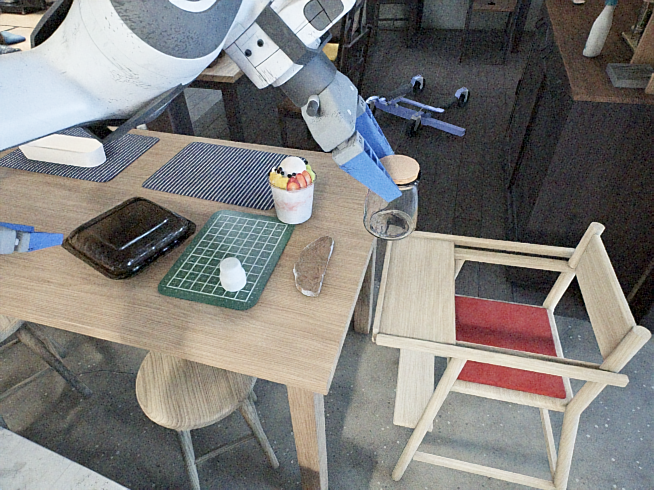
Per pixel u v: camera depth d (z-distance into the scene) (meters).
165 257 0.973
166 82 0.338
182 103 1.697
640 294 1.657
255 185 1.182
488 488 1.259
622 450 1.333
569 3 2.115
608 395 1.466
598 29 1.503
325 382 0.724
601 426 1.388
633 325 0.784
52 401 1.509
